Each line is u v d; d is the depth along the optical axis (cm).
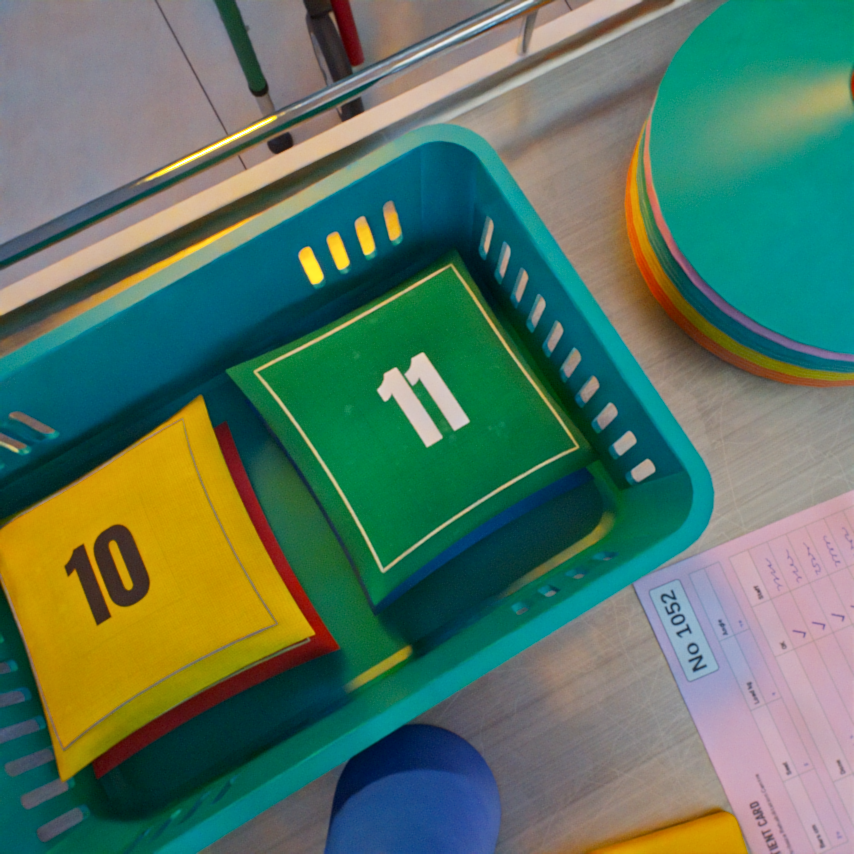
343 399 35.5
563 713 39.4
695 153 37.1
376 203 36.8
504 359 37.3
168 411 41.9
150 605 33.9
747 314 37.0
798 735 39.1
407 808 28.3
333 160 44.1
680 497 33.4
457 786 32.5
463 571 40.4
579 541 40.5
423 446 35.3
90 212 37.9
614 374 33.7
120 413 40.6
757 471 41.3
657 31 45.7
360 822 27.9
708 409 41.9
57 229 37.8
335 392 35.6
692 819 38.5
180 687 34.1
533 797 38.8
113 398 39.1
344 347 36.3
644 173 40.1
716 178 36.5
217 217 43.6
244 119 139.4
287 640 34.1
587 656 39.9
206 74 141.0
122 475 36.0
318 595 40.3
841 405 41.9
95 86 140.9
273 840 38.6
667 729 39.2
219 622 33.7
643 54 45.4
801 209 35.0
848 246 34.9
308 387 35.8
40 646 34.9
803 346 37.5
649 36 45.6
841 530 40.7
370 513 34.9
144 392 40.1
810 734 39.1
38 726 39.7
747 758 38.9
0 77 141.4
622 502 40.3
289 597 34.6
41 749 35.9
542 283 35.5
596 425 39.1
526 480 36.7
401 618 40.0
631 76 45.2
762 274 36.3
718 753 38.9
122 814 38.0
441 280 38.3
